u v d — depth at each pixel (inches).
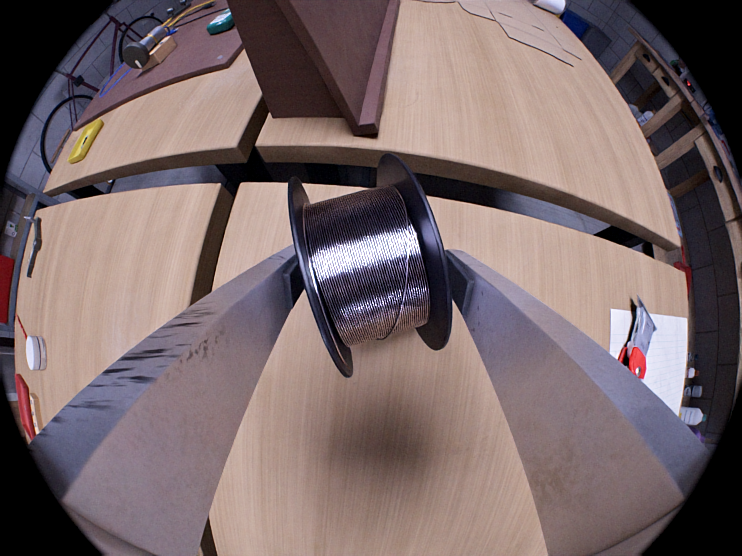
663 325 6.57
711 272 24.10
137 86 8.36
